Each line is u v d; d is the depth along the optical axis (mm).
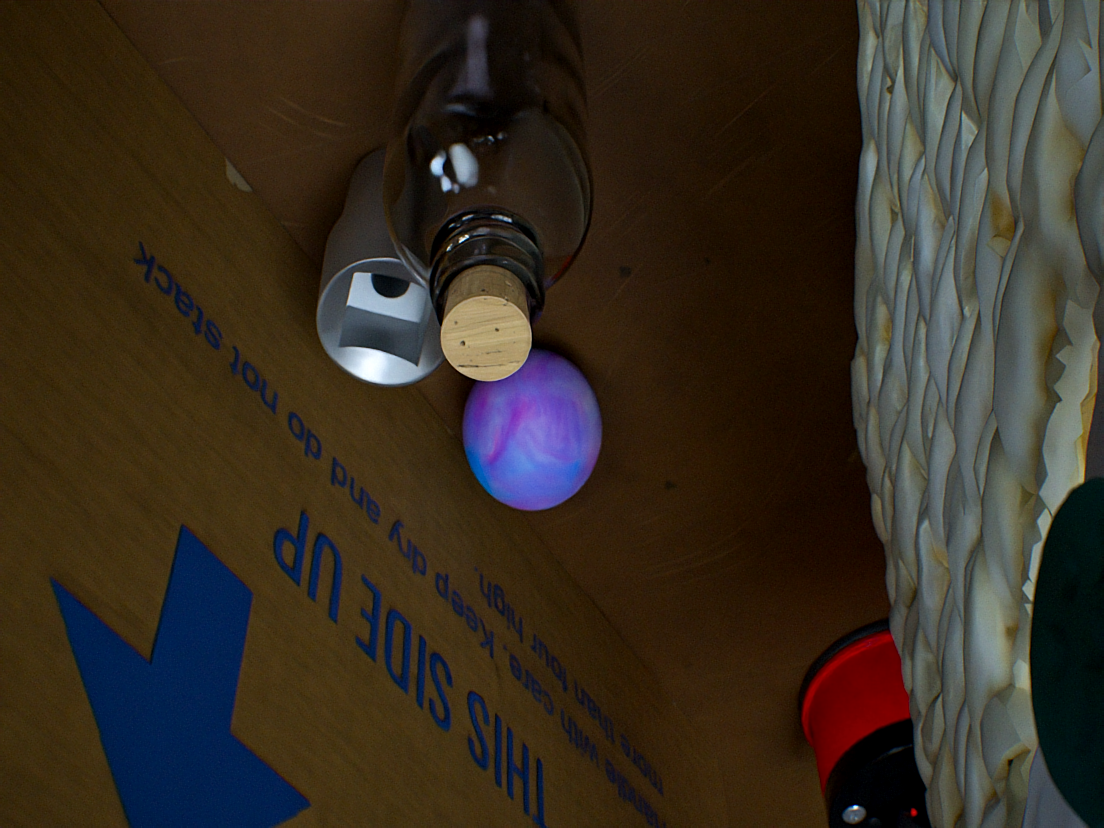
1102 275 135
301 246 329
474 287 215
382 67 303
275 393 289
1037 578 83
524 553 372
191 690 226
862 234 307
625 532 387
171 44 298
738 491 379
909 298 254
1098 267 136
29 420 219
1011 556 191
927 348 224
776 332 348
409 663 293
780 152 319
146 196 277
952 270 214
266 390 287
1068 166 155
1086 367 165
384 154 309
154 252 271
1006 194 181
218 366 275
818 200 326
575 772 344
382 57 301
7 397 217
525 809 312
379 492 313
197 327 273
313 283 326
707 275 338
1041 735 81
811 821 468
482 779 301
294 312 312
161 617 227
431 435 350
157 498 240
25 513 210
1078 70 147
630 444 368
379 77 304
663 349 350
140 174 278
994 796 219
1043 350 169
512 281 220
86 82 274
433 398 357
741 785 455
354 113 309
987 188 185
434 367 291
